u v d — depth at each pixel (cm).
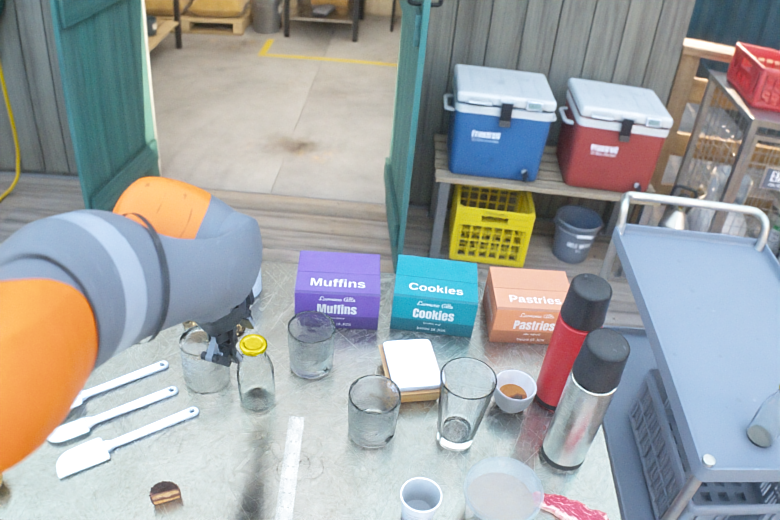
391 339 128.0
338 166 351.4
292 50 486.5
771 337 137.5
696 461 108.4
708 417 117.9
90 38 239.0
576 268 295.9
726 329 138.7
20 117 305.4
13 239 48.6
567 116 271.3
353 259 132.9
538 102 246.7
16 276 39.9
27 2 268.9
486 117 252.3
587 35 268.1
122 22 257.6
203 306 64.2
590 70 277.6
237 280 67.7
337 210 318.1
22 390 34.1
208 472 100.8
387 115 405.8
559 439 102.4
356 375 120.0
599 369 91.5
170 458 102.1
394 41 518.0
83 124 248.7
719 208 165.4
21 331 35.2
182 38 497.7
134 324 54.4
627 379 173.4
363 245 297.3
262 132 376.7
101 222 54.2
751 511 122.6
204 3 496.9
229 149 358.4
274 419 110.5
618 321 269.0
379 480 102.5
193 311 63.3
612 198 266.9
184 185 70.4
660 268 155.0
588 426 98.4
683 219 268.7
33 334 36.1
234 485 99.4
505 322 126.3
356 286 126.5
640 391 156.0
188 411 109.1
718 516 123.7
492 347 128.3
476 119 253.1
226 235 66.5
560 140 282.1
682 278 152.5
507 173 267.5
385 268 285.5
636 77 277.6
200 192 70.9
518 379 116.4
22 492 93.3
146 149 299.3
